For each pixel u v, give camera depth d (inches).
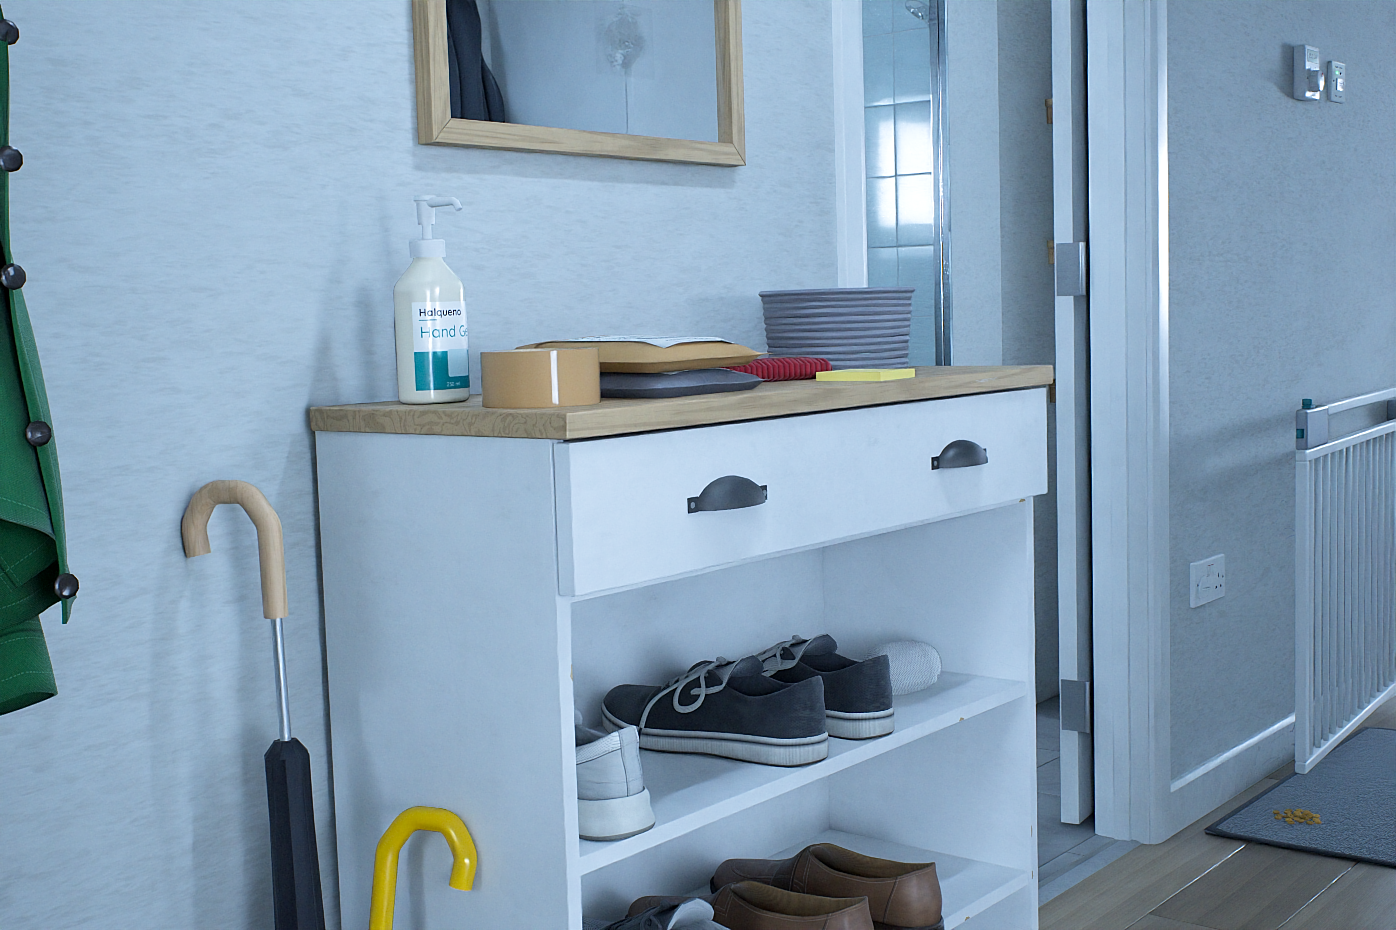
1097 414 118.93
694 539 57.57
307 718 61.65
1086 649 123.63
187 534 56.82
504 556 54.87
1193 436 123.03
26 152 52.46
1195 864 115.00
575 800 54.54
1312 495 128.35
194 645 57.81
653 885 75.80
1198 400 123.50
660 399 58.08
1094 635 120.94
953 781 81.45
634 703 69.14
